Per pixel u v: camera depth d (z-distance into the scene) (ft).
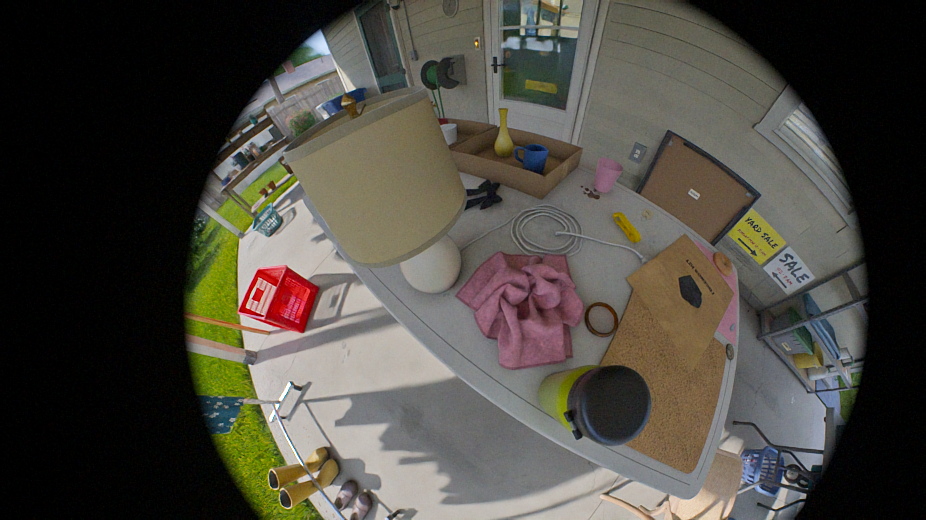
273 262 3.973
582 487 2.497
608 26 1.588
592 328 1.123
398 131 0.328
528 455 2.739
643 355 1.087
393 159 0.367
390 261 0.597
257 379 2.434
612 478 2.554
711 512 1.089
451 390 3.112
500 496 2.394
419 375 3.162
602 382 0.398
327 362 3.007
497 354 1.071
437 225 0.623
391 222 0.490
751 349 3.633
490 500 2.348
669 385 1.010
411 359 3.264
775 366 3.405
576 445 0.885
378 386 2.984
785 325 3.025
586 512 2.277
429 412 2.916
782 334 3.079
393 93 0.405
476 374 1.020
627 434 0.349
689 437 0.864
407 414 2.852
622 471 0.814
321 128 0.339
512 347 0.986
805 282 2.381
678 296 1.288
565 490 2.476
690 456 0.809
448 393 3.086
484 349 1.078
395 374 3.118
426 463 2.527
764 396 3.043
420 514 2.076
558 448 2.805
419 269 0.922
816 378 2.580
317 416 2.501
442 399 3.033
